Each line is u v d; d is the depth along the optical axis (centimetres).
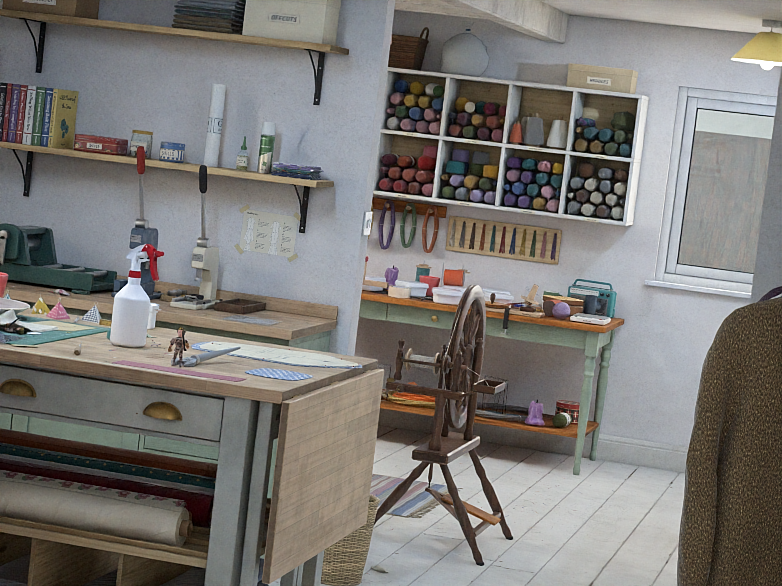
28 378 500.9
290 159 727.1
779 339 336.2
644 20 996.1
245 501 491.7
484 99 1032.3
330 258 725.3
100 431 695.5
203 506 523.5
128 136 742.6
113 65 742.6
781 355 336.4
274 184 729.2
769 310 336.5
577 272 1025.7
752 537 338.7
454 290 983.7
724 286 1010.1
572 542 803.7
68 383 498.2
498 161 1032.2
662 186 1012.3
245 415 486.0
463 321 760.1
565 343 966.3
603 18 1015.2
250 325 675.4
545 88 1006.5
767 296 383.8
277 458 481.6
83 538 499.7
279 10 700.8
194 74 734.7
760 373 336.7
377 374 559.2
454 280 1009.9
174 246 740.3
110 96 743.5
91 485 521.5
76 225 749.8
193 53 734.4
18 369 501.5
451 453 746.3
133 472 557.1
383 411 1054.1
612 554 789.2
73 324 562.0
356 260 722.9
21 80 752.3
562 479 951.8
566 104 1021.6
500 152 1031.7
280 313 723.9
